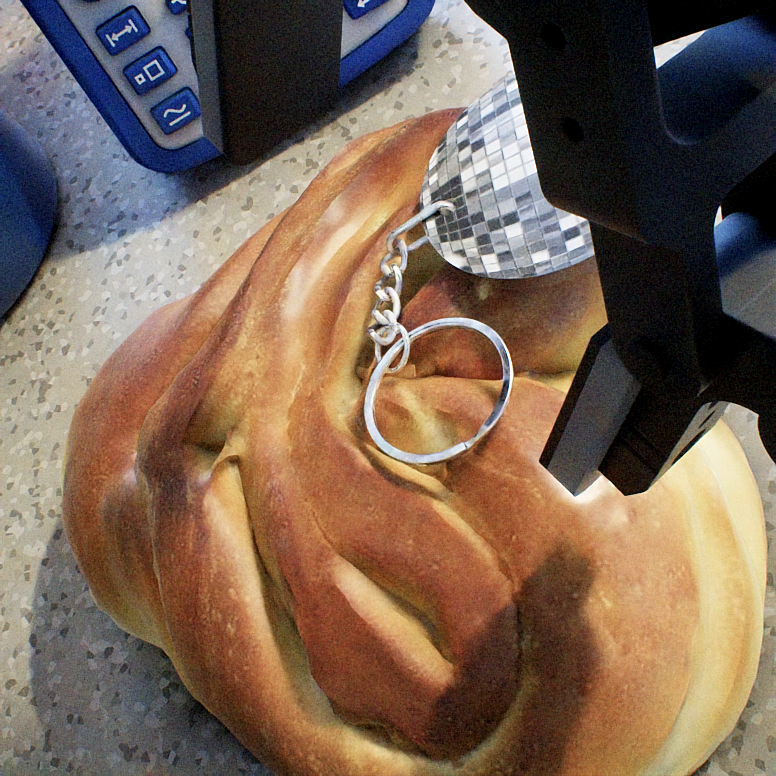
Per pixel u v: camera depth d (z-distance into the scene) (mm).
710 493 201
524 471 194
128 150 306
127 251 319
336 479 208
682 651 186
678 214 109
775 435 118
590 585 187
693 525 197
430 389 210
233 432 231
